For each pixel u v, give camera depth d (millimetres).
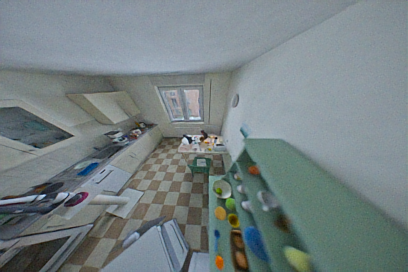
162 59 742
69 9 247
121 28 335
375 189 225
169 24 323
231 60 856
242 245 675
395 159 202
